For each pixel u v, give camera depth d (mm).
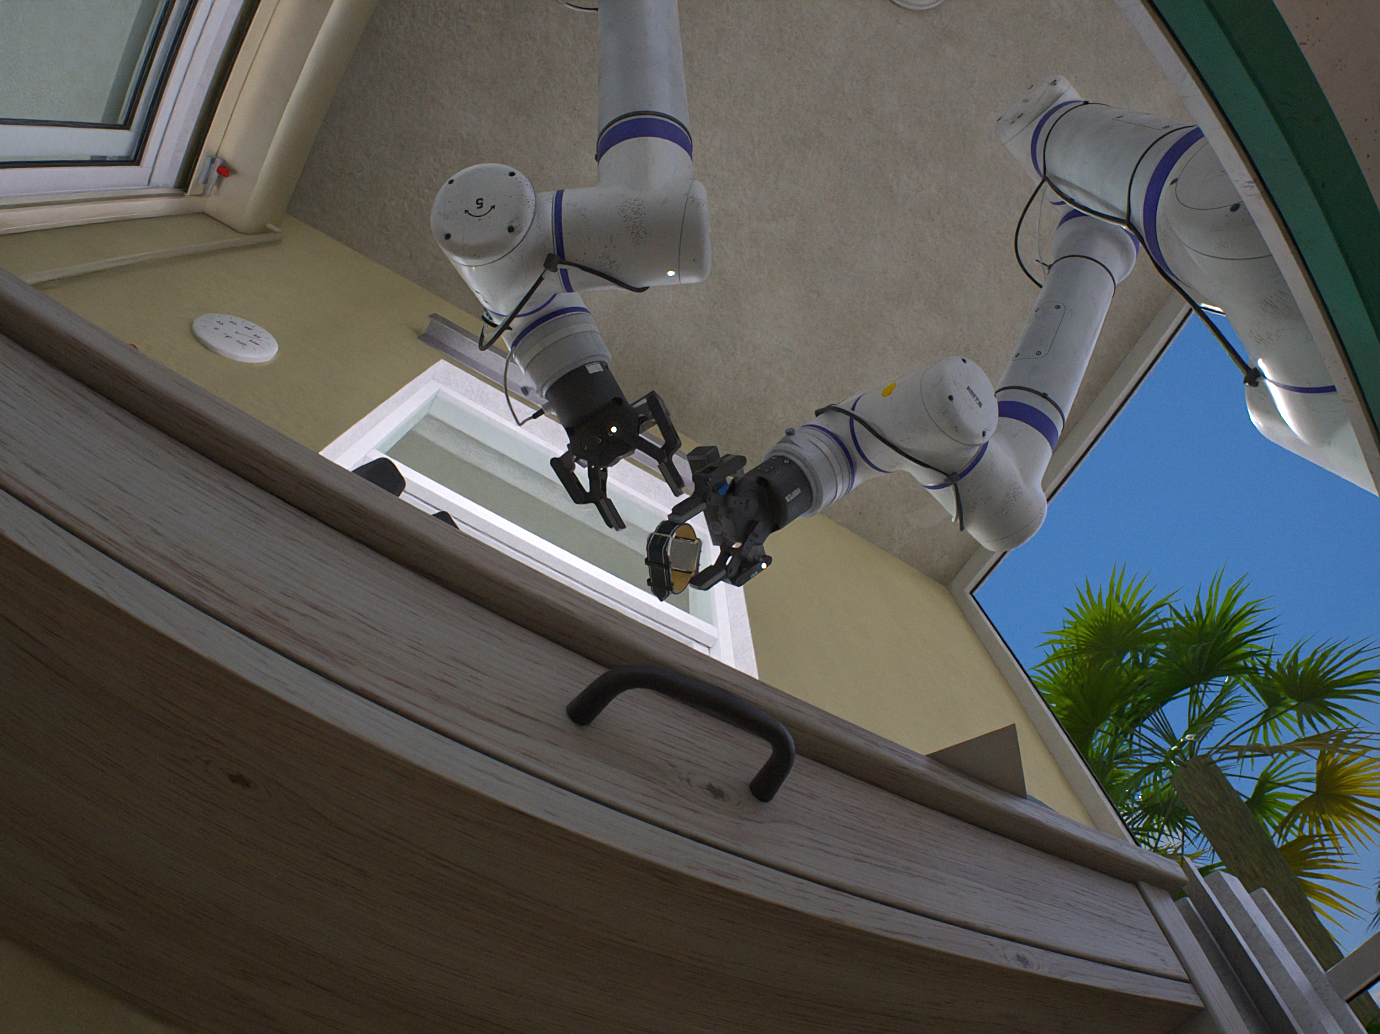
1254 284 405
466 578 313
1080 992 300
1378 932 742
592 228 599
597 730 288
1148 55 1632
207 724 220
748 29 1653
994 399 702
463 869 247
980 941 291
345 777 227
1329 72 199
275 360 1130
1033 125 861
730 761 317
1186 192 437
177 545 236
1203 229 408
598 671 323
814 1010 293
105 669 211
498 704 269
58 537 204
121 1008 330
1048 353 808
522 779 244
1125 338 1968
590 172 1804
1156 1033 334
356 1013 303
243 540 260
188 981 303
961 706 1513
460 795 229
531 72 1696
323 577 271
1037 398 783
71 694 217
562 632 324
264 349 1107
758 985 282
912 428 705
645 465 1704
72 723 223
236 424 289
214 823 242
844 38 1657
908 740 1240
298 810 236
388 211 1836
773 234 1870
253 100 1387
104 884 268
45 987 310
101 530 218
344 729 219
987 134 1746
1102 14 1596
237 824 242
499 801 230
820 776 344
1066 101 829
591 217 599
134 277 1072
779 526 765
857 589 1795
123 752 228
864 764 360
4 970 302
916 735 1274
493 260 579
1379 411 246
